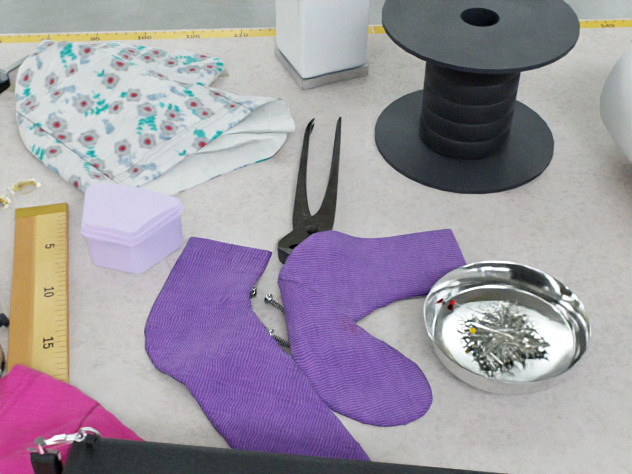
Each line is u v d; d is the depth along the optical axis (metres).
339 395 0.604
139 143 0.787
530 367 0.614
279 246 0.701
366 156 0.805
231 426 0.585
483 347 0.627
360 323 0.658
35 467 0.437
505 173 0.782
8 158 0.799
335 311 0.640
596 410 0.602
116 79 0.820
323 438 0.579
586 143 0.822
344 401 0.601
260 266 0.695
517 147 0.810
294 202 0.745
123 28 2.772
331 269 0.680
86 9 2.859
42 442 0.428
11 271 0.694
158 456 0.422
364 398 0.603
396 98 0.874
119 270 0.694
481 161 0.795
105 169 0.778
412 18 0.744
